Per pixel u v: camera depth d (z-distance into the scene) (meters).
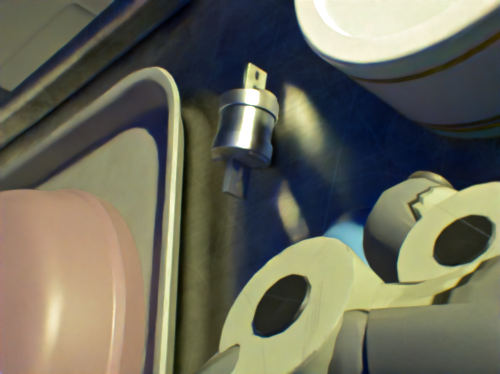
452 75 0.183
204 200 0.327
